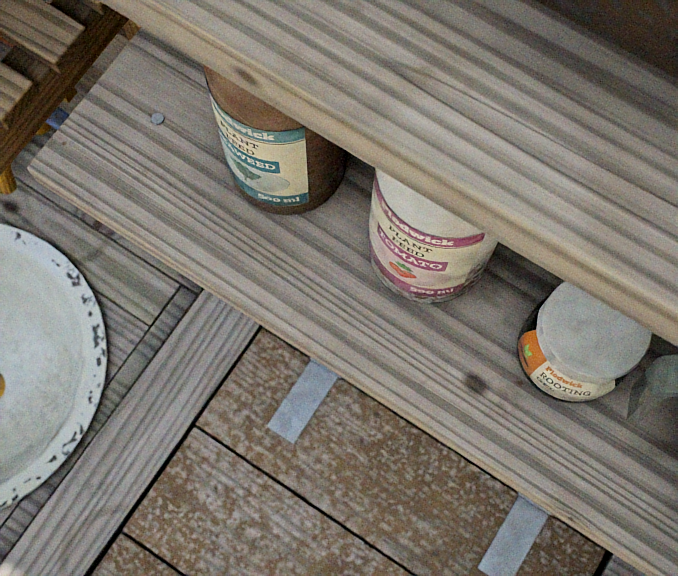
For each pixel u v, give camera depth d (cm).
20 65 60.0
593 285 24.9
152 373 100.8
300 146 47.7
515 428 52.8
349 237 56.1
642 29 24.2
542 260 25.4
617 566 95.0
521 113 25.1
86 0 60.2
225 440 98.7
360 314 54.7
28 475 101.6
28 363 116.6
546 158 24.7
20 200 110.9
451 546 95.5
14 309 116.9
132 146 57.9
